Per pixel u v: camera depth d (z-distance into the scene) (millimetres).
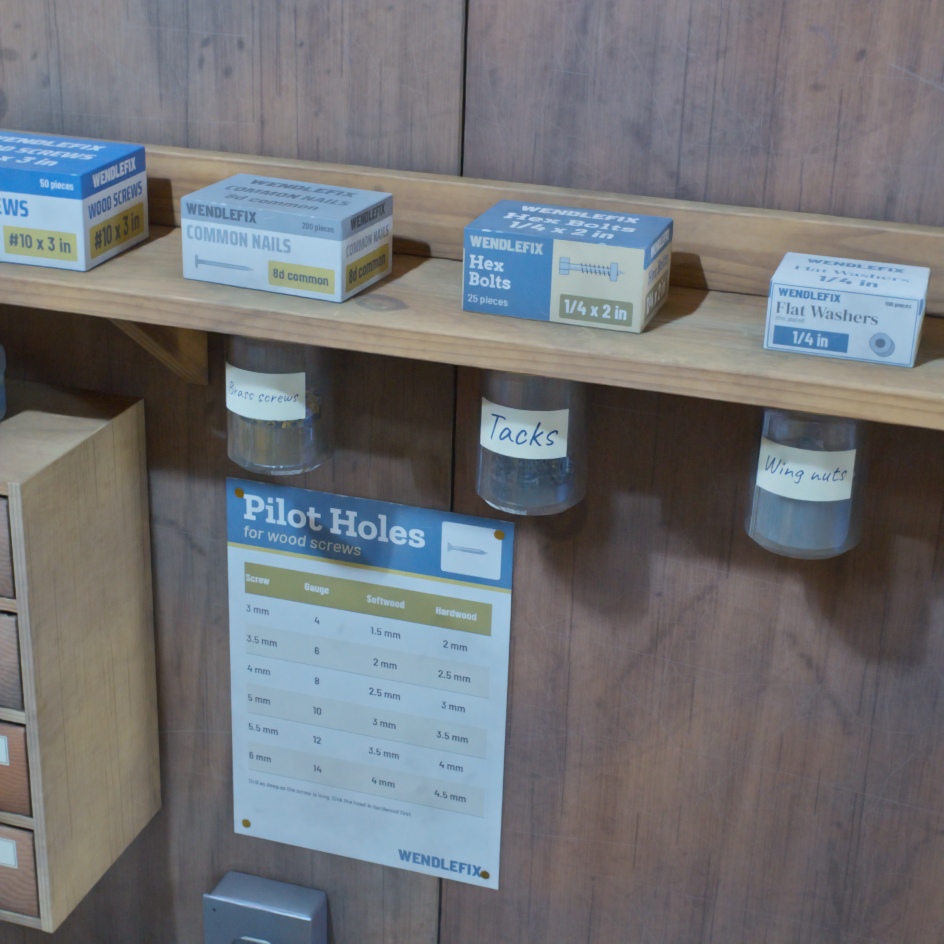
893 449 1068
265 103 1110
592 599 1168
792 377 909
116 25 1122
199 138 1133
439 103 1076
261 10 1089
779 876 1202
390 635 1226
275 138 1117
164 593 1273
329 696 1261
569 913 1267
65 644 1158
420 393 1152
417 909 1308
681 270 1048
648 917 1248
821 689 1141
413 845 1286
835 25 988
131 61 1128
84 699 1196
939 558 1084
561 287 970
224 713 1297
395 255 1097
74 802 1204
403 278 1051
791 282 931
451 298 1017
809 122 1012
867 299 921
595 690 1193
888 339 925
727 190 1041
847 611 1116
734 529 1119
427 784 1263
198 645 1281
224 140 1128
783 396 914
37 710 1134
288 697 1272
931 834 1155
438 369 1141
